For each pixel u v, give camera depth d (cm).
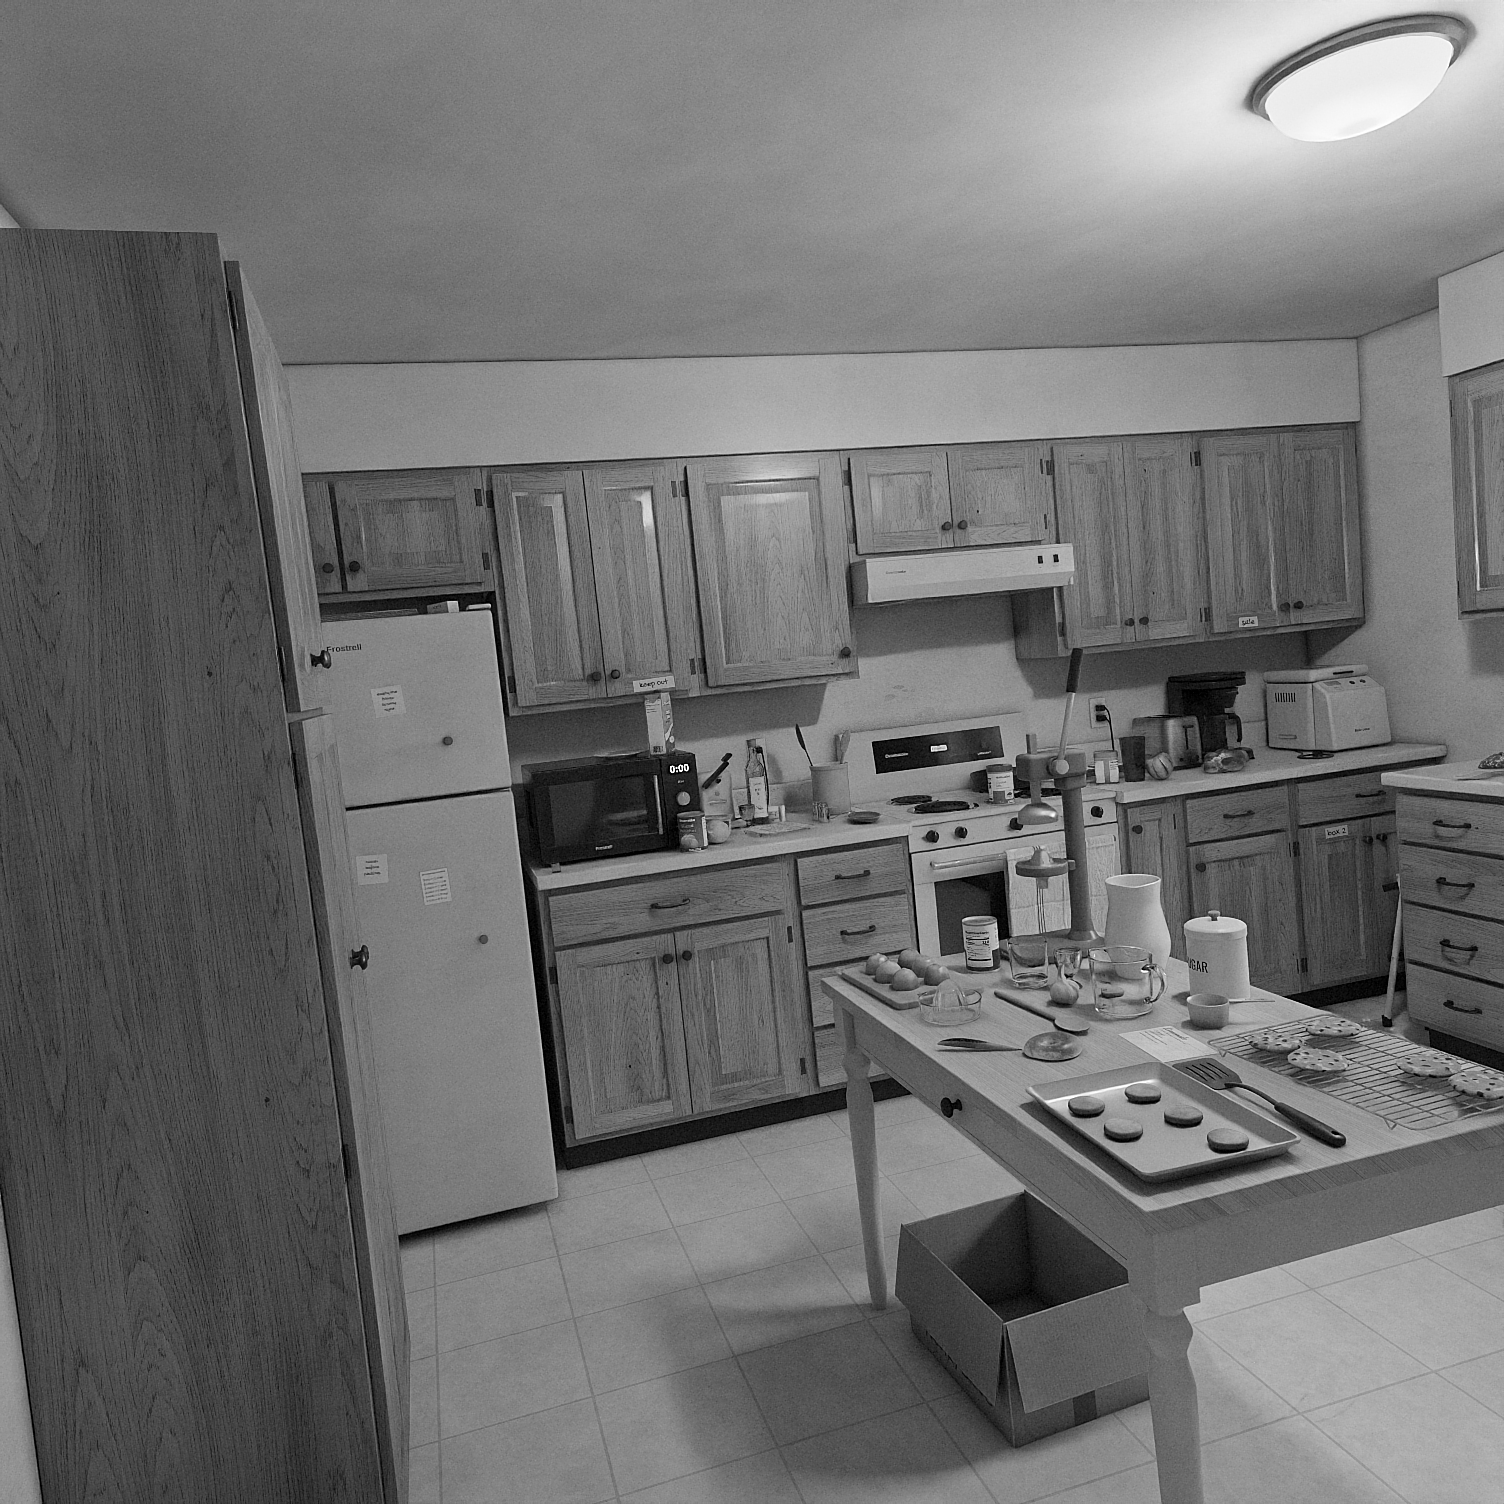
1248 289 354.8
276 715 166.2
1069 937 263.1
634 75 190.0
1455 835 348.9
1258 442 428.3
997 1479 205.8
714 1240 298.0
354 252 253.7
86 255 156.8
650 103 199.8
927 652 430.1
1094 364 406.8
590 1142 342.4
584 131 207.6
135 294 158.7
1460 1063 180.4
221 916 165.4
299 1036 169.2
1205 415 420.7
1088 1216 165.2
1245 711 471.6
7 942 158.1
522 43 177.5
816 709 418.7
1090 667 450.2
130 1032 162.9
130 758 161.2
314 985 169.5
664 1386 240.7
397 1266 231.9
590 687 362.2
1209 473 423.0
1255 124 234.9
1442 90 229.4
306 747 170.6
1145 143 238.0
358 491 340.0
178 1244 166.1
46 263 155.6
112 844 161.1
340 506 338.7
